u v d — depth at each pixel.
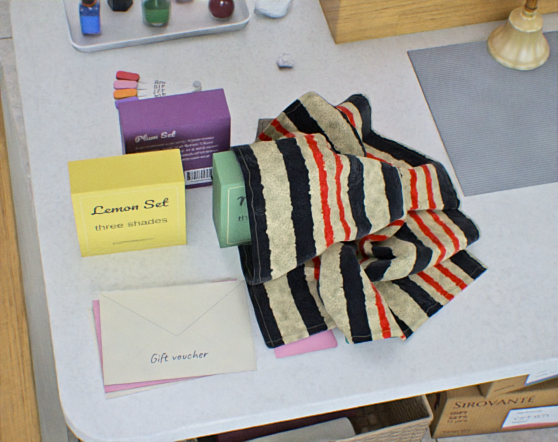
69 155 1.351
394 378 1.199
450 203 1.318
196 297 1.241
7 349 1.208
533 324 1.246
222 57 1.455
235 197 1.209
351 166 1.225
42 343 1.562
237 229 1.260
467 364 1.213
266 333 1.210
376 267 1.234
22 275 1.357
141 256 1.273
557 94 1.441
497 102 1.428
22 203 1.626
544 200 1.346
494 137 1.394
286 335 1.211
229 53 1.460
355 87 1.436
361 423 1.984
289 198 1.201
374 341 1.224
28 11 1.486
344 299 1.203
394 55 1.472
